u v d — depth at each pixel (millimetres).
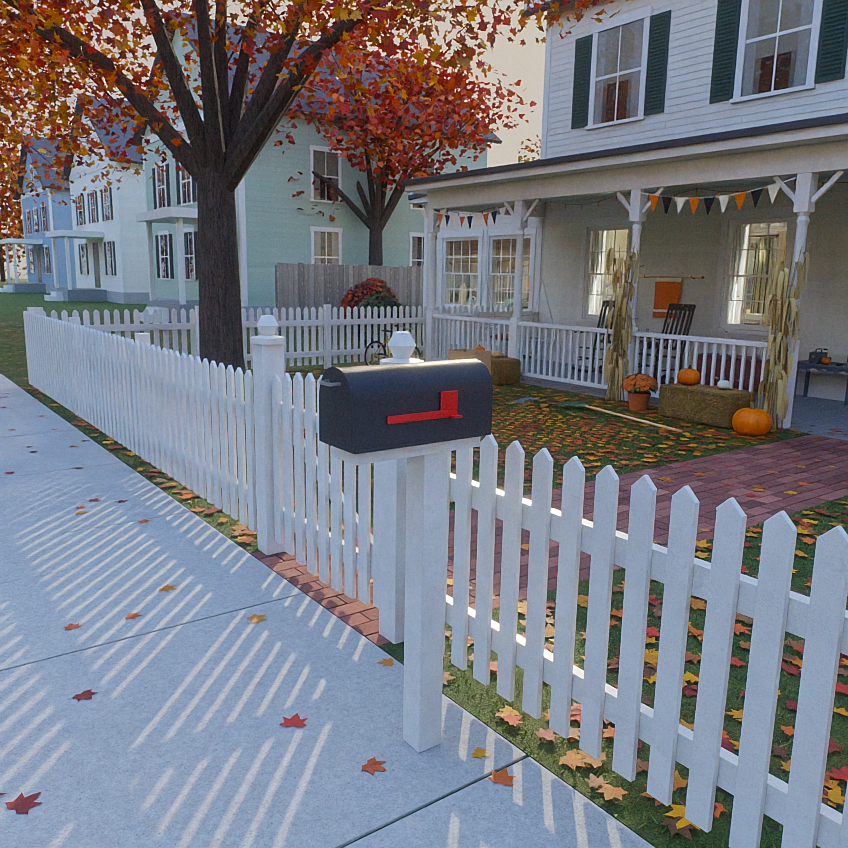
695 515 1914
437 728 2421
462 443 2264
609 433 7314
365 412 2012
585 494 5283
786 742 2483
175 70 8456
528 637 2459
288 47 8548
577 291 13013
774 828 2092
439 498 2266
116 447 6352
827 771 2339
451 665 2935
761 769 1831
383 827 2083
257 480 4037
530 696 2480
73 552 4031
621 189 9059
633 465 6125
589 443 6905
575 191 9630
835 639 1655
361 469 3237
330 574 3809
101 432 7010
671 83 11156
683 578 1956
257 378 3906
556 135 13039
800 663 2963
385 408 2048
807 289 9868
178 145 8798
